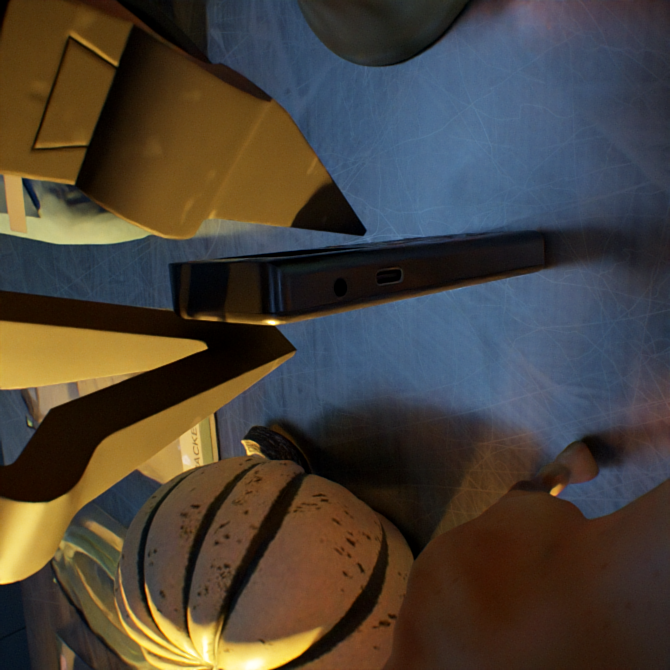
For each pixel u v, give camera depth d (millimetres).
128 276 358
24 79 64
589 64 171
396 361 233
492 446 211
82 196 280
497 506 111
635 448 179
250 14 257
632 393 177
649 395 174
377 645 199
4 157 68
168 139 71
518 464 205
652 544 70
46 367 132
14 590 1830
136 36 68
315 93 240
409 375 230
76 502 113
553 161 182
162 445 130
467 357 212
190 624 199
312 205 115
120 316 137
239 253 287
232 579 194
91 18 64
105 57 68
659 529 71
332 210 122
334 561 192
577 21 171
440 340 219
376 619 199
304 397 272
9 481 96
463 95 198
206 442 326
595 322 181
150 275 342
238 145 77
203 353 139
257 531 199
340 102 232
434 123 207
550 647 70
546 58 179
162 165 72
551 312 189
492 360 206
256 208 101
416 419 231
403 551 222
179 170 73
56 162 72
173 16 292
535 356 195
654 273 168
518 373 200
